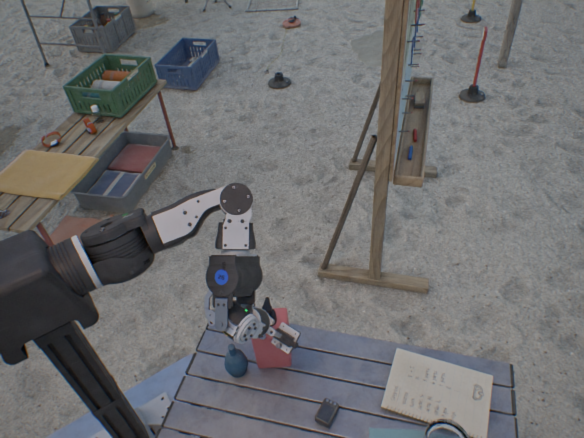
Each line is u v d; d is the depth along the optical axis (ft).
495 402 3.316
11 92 12.586
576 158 9.156
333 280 7.322
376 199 6.053
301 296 7.157
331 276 7.302
